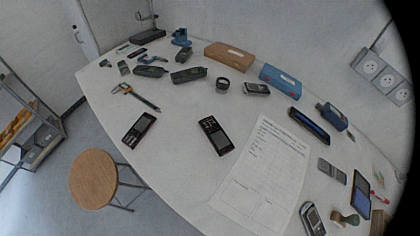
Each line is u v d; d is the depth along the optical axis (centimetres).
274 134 29.6
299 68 38.6
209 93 39.7
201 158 28.4
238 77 43.8
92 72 56.0
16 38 53.6
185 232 77.0
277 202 19.7
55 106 134.7
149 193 98.4
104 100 42.0
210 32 61.0
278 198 20.2
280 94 38.0
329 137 24.4
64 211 81.3
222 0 42.1
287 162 24.6
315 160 22.9
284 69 45.0
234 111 35.1
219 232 18.4
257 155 27.1
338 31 17.2
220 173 26.0
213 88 40.9
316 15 20.1
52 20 75.1
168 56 55.3
